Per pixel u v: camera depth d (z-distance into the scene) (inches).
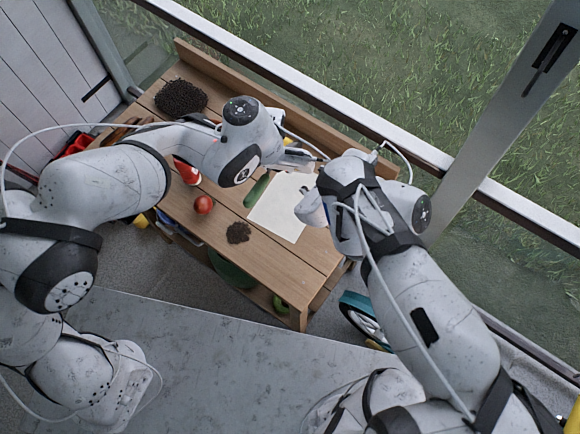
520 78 33.57
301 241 51.83
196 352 45.79
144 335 46.63
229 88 61.03
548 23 29.12
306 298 49.12
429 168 50.53
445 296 20.15
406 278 21.63
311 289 49.51
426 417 18.06
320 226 36.35
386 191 31.19
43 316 26.97
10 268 22.11
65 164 23.49
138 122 57.38
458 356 17.95
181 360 45.51
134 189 25.65
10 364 27.91
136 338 46.52
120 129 55.55
